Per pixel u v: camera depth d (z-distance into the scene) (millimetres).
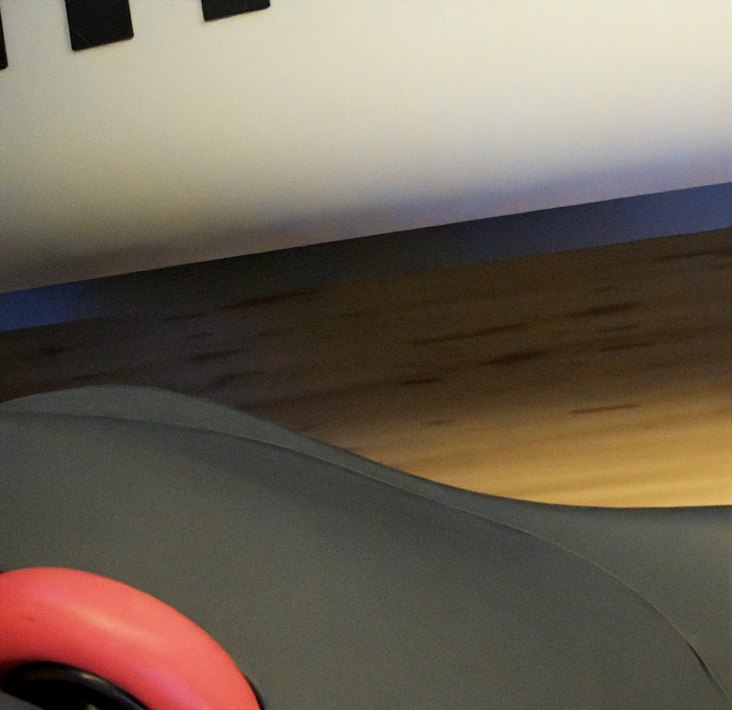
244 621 132
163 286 210
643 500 223
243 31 163
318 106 161
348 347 237
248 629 132
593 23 150
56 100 172
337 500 149
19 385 259
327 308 238
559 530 156
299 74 161
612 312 222
